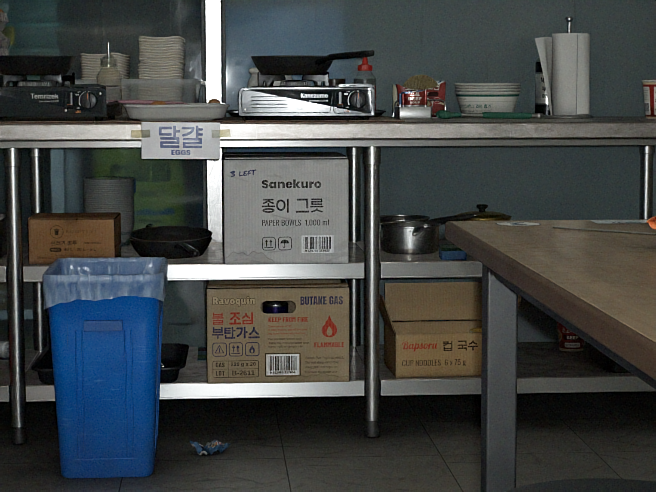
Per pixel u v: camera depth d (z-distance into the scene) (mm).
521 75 8243
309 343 4178
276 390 4212
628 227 2061
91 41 8056
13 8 4797
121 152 4878
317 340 4179
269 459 4006
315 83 4366
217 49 4715
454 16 8185
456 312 4474
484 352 2105
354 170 4715
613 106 7721
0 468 3916
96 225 4147
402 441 4204
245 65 4928
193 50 8100
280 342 4173
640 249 1790
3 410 4610
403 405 4673
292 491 3692
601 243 1857
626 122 4185
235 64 4942
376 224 4186
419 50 8189
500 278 2040
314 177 4131
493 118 4565
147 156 4093
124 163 4880
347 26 5094
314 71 4225
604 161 7862
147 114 4108
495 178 8288
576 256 1719
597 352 4456
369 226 4184
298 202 4134
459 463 3961
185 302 4923
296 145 4133
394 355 4263
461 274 4218
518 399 4759
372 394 4229
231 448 4127
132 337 3771
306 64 4196
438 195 8274
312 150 4971
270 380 4182
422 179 8259
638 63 8284
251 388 4206
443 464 3951
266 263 4143
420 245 4363
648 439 4224
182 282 4916
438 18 7851
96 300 3742
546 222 2136
